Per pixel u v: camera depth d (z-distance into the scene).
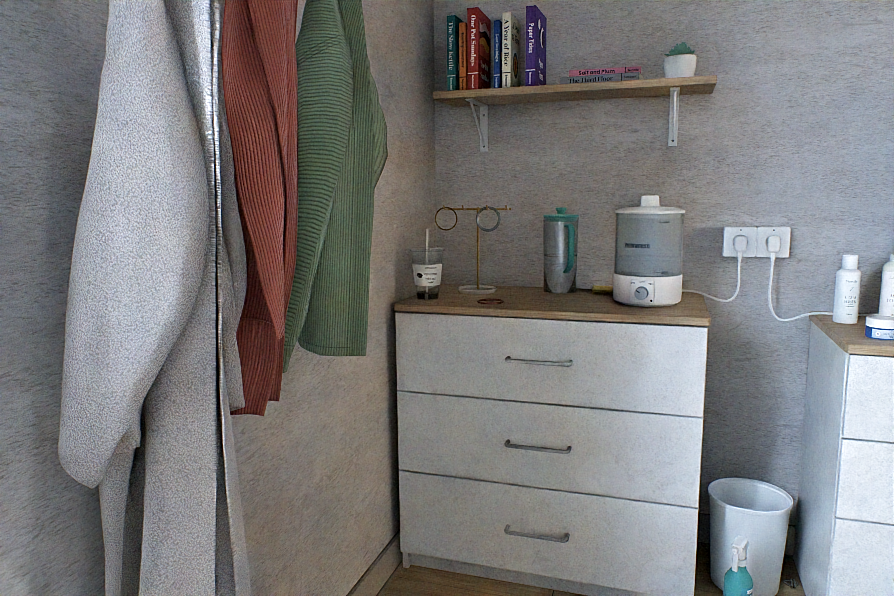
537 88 1.830
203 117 0.775
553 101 2.006
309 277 1.161
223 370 0.869
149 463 0.821
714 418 2.009
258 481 1.275
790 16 1.791
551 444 1.729
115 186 0.724
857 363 1.469
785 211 1.865
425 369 1.808
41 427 0.823
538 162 2.057
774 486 1.864
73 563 0.876
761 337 1.934
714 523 1.816
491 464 1.790
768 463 1.980
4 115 0.761
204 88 0.769
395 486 1.942
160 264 0.749
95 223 0.727
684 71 1.765
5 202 0.767
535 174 2.066
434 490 1.855
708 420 2.015
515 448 1.724
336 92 1.129
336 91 1.129
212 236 0.796
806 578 1.792
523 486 1.773
